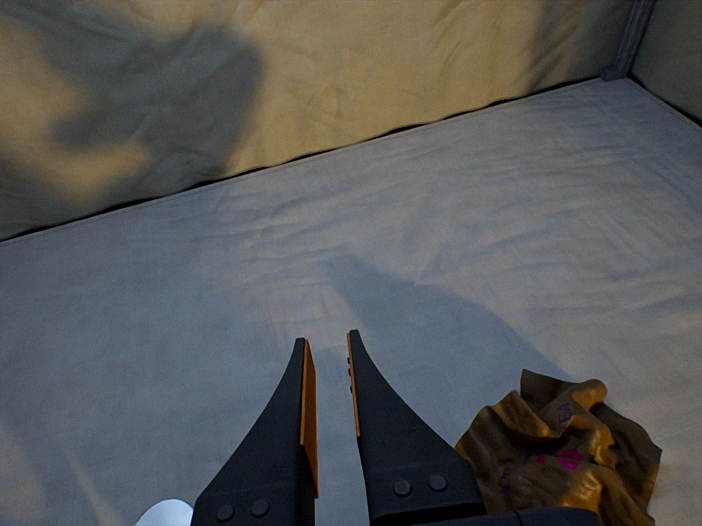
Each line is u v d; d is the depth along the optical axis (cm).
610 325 51.3
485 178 68.9
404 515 11.1
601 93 79.1
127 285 63.7
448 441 45.4
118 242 69.5
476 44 71.7
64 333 59.6
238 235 67.4
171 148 70.3
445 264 59.5
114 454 48.6
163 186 73.8
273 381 51.8
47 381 55.3
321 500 43.4
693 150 67.5
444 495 11.3
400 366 51.2
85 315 61.1
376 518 11.1
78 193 71.3
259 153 74.9
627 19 75.6
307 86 69.1
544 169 68.7
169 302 60.9
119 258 67.2
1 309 63.6
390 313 55.7
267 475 12.5
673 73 72.7
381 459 12.4
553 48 76.7
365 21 64.7
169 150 70.3
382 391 14.7
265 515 11.5
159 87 63.9
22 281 66.6
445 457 12.2
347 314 56.4
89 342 58.2
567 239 59.8
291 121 72.7
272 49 64.2
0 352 58.9
